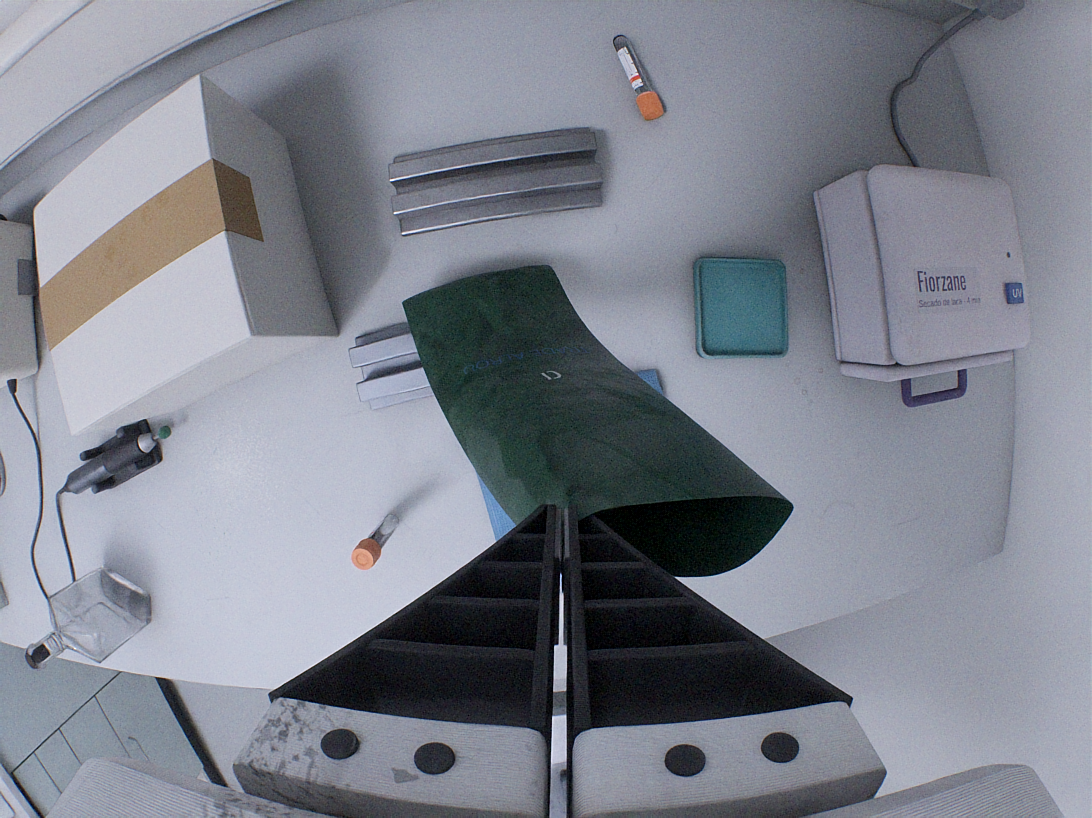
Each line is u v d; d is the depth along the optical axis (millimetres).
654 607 79
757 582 405
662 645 81
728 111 351
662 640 80
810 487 395
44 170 330
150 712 1193
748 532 174
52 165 330
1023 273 274
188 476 381
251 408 375
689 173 358
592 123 351
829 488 396
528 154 329
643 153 355
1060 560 324
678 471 150
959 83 343
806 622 414
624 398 204
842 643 816
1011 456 399
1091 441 287
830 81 346
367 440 381
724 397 382
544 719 52
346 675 62
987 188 264
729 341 373
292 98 339
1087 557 286
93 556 391
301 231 341
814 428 388
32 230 334
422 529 391
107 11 168
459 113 347
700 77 346
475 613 80
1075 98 211
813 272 370
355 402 376
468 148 328
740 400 383
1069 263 286
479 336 279
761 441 388
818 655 917
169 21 213
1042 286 329
